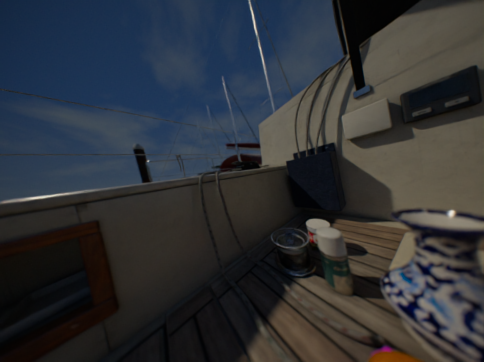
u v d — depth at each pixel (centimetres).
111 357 19.6
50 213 19.8
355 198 51.1
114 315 21.3
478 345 11.1
